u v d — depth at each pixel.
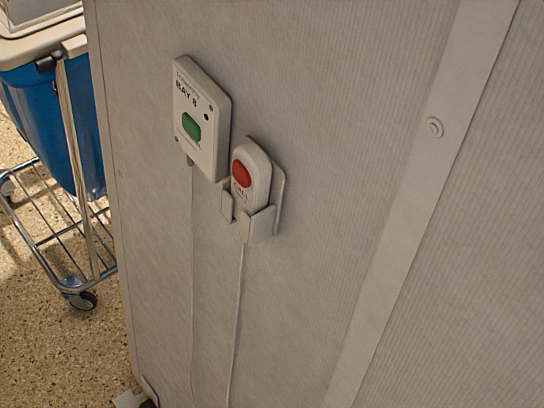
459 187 0.552
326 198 0.719
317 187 0.724
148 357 1.688
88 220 1.746
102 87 1.107
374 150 0.619
